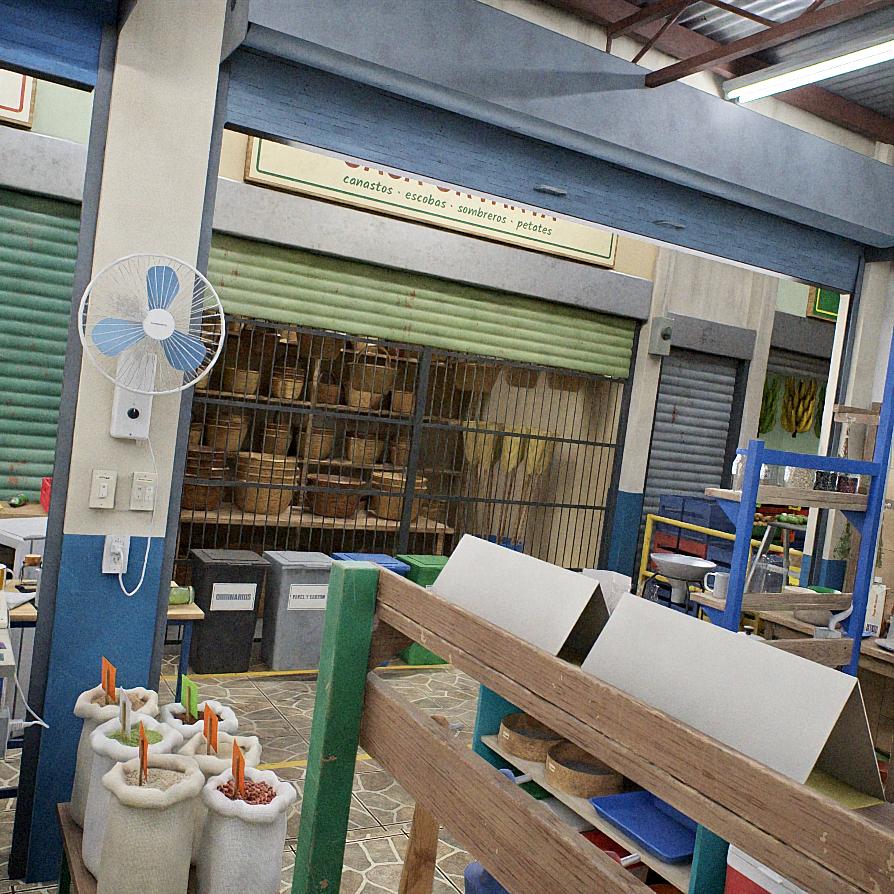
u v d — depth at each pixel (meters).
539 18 3.429
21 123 4.460
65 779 2.772
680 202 3.834
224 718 2.655
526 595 0.764
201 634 4.814
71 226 4.737
